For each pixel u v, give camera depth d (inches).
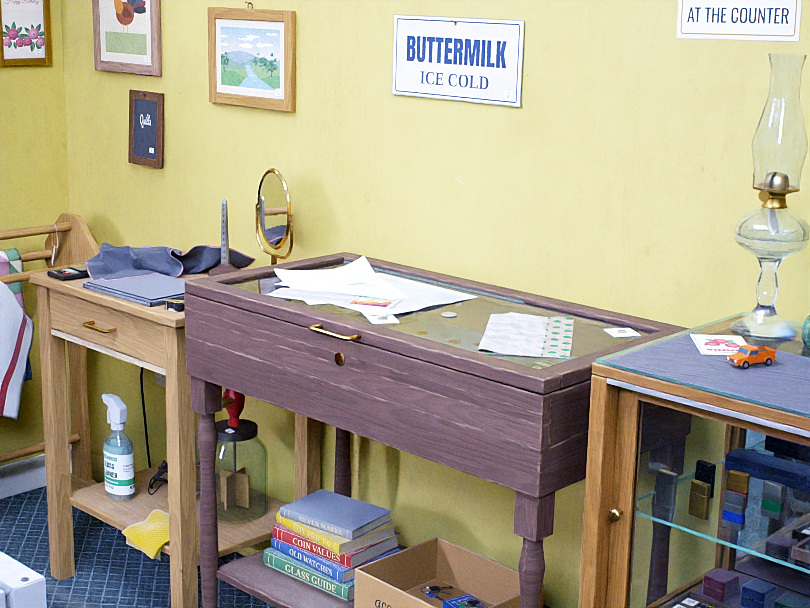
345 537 108.04
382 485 122.80
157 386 146.05
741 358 78.25
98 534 143.65
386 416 92.56
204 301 105.26
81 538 142.54
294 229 125.71
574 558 107.91
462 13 106.97
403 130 113.65
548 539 109.55
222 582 132.88
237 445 137.50
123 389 150.95
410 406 90.71
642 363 79.25
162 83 136.55
